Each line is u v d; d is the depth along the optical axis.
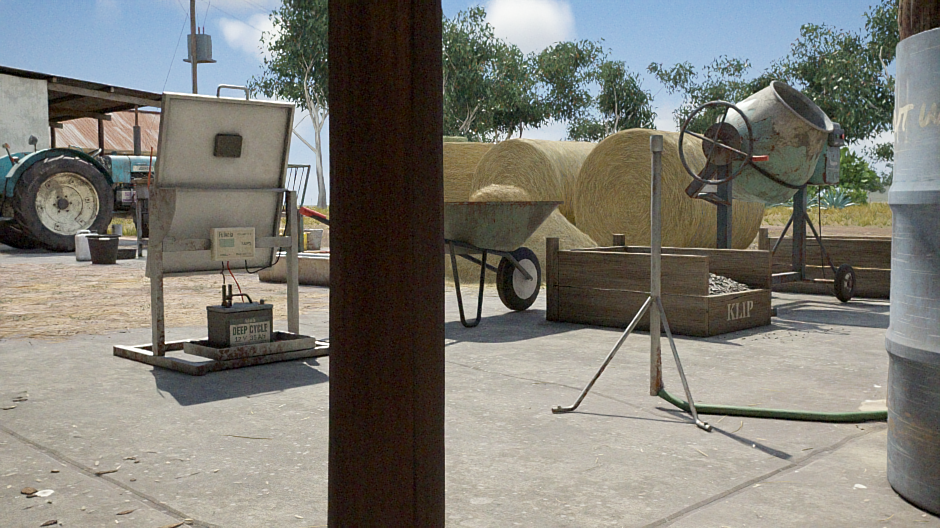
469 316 4.619
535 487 1.823
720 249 4.375
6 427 2.348
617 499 1.746
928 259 1.638
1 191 11.932
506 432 2.265
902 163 1.721
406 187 1.079
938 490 1.629
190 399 2.675
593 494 1.777
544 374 3.033
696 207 7.113
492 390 2.777
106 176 11.871
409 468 1.102
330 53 1.114
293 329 3.630
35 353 3.535
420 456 1.111
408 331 1.090
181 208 3.354
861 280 5.432
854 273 5.172
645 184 7.397
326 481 1.872
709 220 7.293
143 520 1.646
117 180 12.287
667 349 3.536
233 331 3.228
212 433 2.273
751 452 2.069
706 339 3.789
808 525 1.599
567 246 6.618
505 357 3.375
